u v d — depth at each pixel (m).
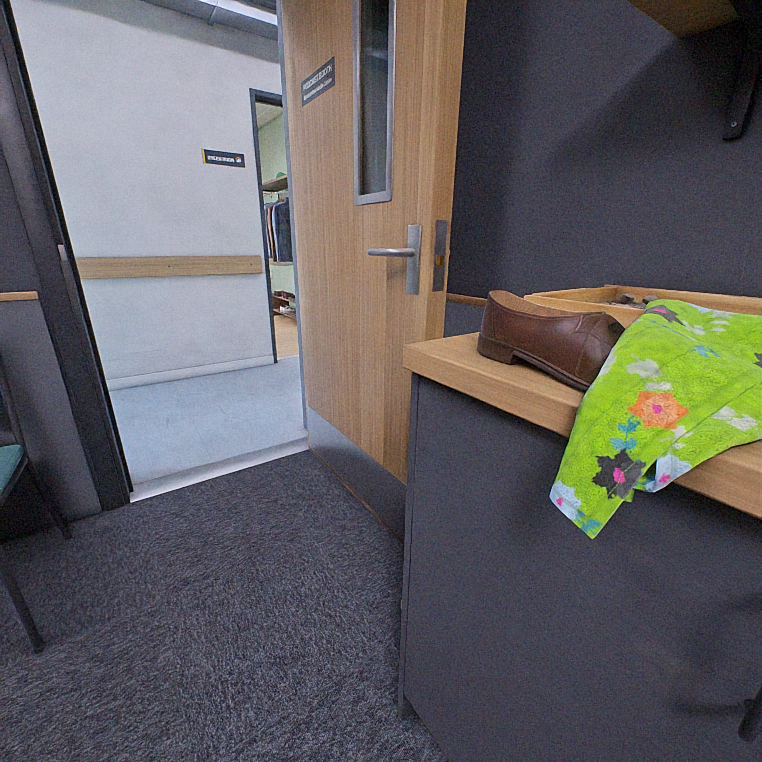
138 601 1.172
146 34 2.382
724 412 0.295
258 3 2.641
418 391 0.600
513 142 1.005
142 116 2.484
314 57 1.275
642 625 0.371
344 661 1.009
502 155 1.038
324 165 1.351
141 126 2.496
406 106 0.964
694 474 0.294
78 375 1.373
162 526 1.481
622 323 0.509
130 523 1.495
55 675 0.971
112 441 1.507
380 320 1.240
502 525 0.501
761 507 0.265
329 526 1.489
